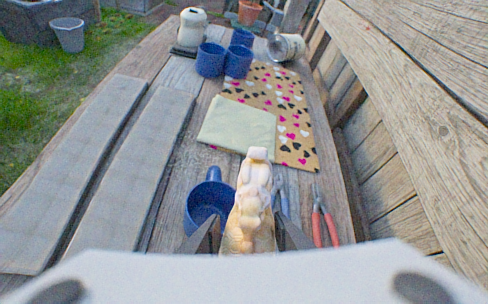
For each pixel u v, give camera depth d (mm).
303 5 939
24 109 1262
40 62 1607
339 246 382
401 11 379
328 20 754
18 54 1588
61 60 1695
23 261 230
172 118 466
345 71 992
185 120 495
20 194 295
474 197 210
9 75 1427
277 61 826
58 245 259
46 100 1390
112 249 274
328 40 853
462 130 236
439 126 269
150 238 331
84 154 352
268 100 638
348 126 889
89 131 385
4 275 233
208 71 617
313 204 443
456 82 255
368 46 483
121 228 297
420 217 460
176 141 448
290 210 425
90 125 394
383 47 425
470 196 214
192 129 492
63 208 285
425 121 295
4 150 1051
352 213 692
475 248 200
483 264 192
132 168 365
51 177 307
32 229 254
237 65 621
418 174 291
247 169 129
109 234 285
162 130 438
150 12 2909
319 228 399
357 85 810
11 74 1453
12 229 247
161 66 621
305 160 519
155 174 371
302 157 523
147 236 322
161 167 384
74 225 295
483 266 192
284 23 1020
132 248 285
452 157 243
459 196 225
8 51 1596
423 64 314
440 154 260
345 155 824
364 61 494
